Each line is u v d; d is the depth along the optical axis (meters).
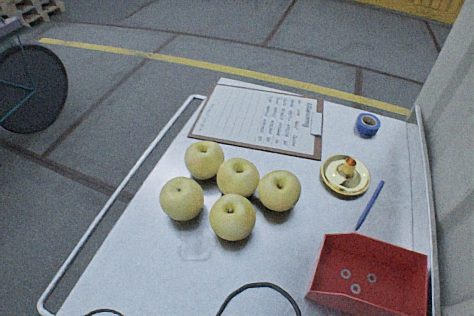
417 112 0.616
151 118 1.969
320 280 0.413
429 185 0.471
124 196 1.518
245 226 0.425
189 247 0.451
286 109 0.692
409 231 0.473
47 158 1.690
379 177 0.558
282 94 0.734
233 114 0.675
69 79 2.336
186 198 0.445
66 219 1.398
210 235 0.467
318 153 0.595
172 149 0.599
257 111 0.684
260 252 0.449
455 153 0.431
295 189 0.467
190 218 0.464
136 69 2.427
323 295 0.360
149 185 0.534
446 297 0.361
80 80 2.320
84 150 1.747
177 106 2.064
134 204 0.503
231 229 0.418
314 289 0.403
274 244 0.459
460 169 0.402
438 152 0.533
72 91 2.206
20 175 1.586
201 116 0.668
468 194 0.364
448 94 0.527
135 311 0.376
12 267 1.192
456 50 0.500
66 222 1.385
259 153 0.597
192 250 0.448
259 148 0.601
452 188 0.413
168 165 0.569
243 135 0.626
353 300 0.334
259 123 0.654
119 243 0.449
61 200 1.478
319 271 0.423
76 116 1.981
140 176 1.617
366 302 0.326
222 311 0.379
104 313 0.370
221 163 0.526
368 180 0.539
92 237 1.338
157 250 0.445
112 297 0.387
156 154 1.737
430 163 0.560
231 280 0.416
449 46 0.538
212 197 0.520
